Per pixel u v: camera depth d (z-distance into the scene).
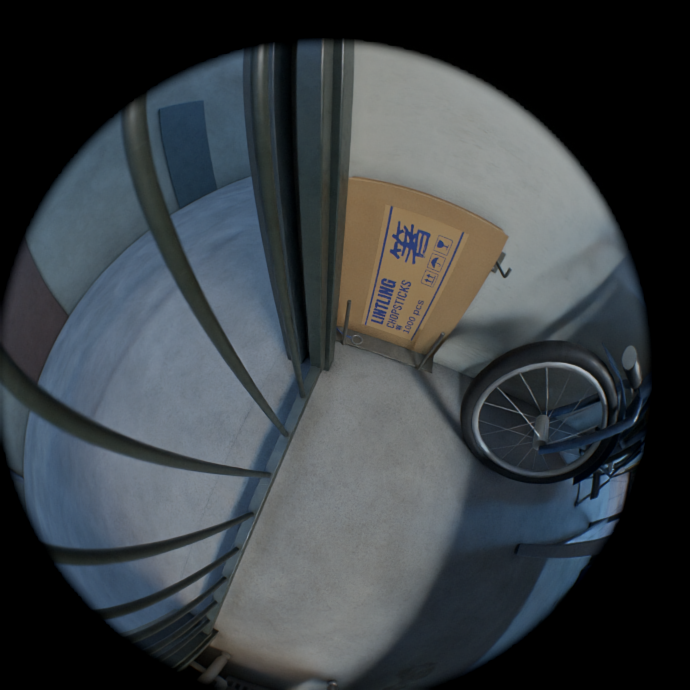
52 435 0.404
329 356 0.580
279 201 0.240
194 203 2.039
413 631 0.220
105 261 1.275
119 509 0.374
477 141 0.111
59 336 0.844
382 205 0.296
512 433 0.539
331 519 0.452
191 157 1.468
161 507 0.422
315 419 0.583
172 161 1.244
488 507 0.426
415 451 0.536
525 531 0.337
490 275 0.340
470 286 0.353
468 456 0.517
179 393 0.613
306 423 0.577
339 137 0.136
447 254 0.323
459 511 0.436
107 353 0.701
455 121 0.096
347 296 0.533
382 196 0.279
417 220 0.293
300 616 0.289
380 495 0.481
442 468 0.507
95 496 0.361
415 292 0.437
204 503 0.453
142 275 1.039
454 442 0.542
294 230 0.317
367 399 0.613
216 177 2.221
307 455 0.534
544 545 0.190
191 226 1.414
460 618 0.204
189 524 0.413
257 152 0.091
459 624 0.184
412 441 0.550
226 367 0.664
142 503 0.413
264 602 0.309
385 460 0.527
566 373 0.367
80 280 0.994
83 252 0.859
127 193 0.999
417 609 0.277
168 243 0.073
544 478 0.302
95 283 1.201
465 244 0.285
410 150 0.199
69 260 0.688
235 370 0.191
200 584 0.308
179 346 0.709
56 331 0.809
